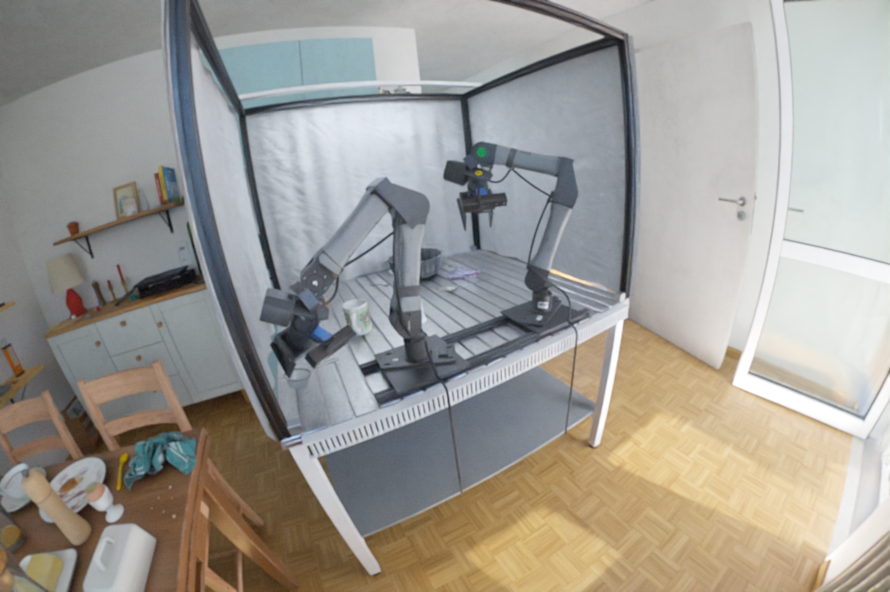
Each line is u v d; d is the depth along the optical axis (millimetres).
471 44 2388
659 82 1552
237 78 1321
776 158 1180
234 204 883
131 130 1312
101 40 859
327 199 1408
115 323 1256
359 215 598
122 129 1278
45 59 690
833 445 837
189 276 1535
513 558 893
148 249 1572
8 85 625
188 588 287
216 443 1472
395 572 875
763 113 1157
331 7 1464
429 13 1749
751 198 1220
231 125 1001
